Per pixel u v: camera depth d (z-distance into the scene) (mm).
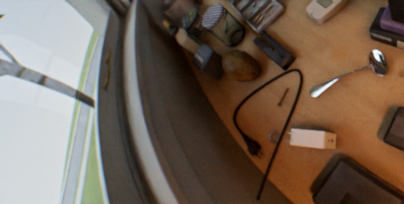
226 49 464
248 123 368
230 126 363
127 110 130
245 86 411
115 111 96
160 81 294
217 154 310
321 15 465
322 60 439
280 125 369
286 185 309
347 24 483
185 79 441
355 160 337
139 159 96
